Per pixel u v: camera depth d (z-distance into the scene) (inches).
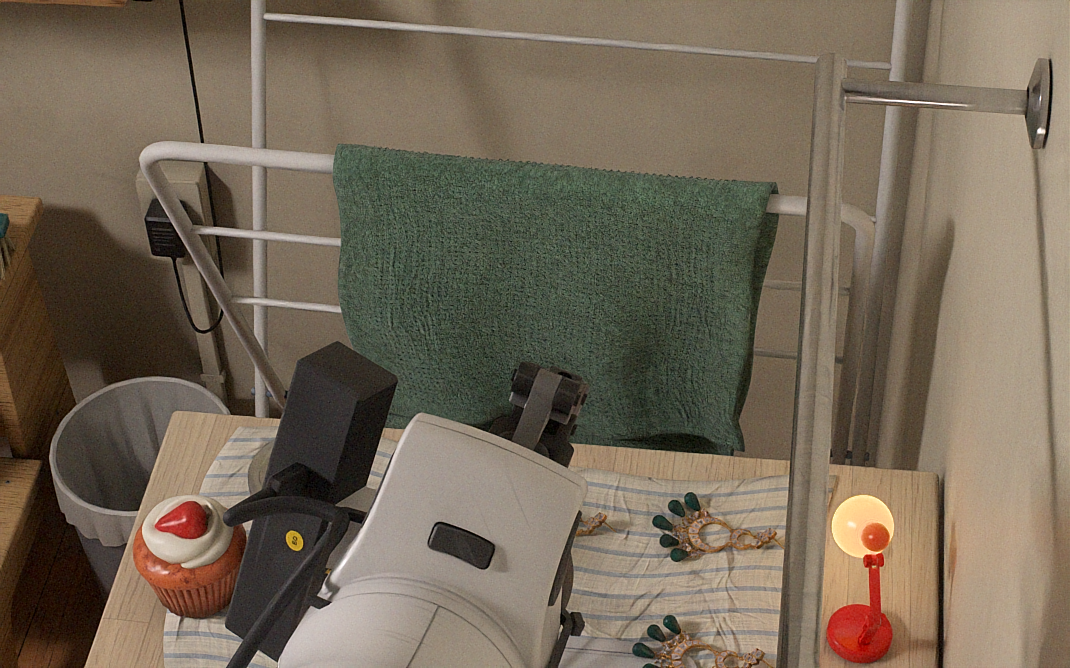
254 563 30.56
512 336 62.61
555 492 26.39
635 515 55.90
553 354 62.69
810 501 31.94
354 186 59.23
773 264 87.36
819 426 33.08
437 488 26.53
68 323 96.01
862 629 52.48
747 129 82.52
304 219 89.31
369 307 62.83
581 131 83.79
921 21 77.67
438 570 26.67
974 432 49.02
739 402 64.12
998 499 42.67
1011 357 42.27
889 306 88.05
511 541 26.49
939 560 56.06
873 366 74.24
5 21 83.86
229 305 70.65
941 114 68.08
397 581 26.65
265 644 30.92
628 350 61.76
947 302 60.21
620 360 62.07
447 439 26.55
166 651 53.08
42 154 88.77
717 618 53.35
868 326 73.68
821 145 38.07
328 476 29.37
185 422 58.95
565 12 79.78
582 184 58.10
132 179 89.07
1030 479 37.56
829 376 33.99
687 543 55.02
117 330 95.88
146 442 94.39
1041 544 35.31
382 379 29.28
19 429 89.38
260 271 76.97
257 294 77.32
